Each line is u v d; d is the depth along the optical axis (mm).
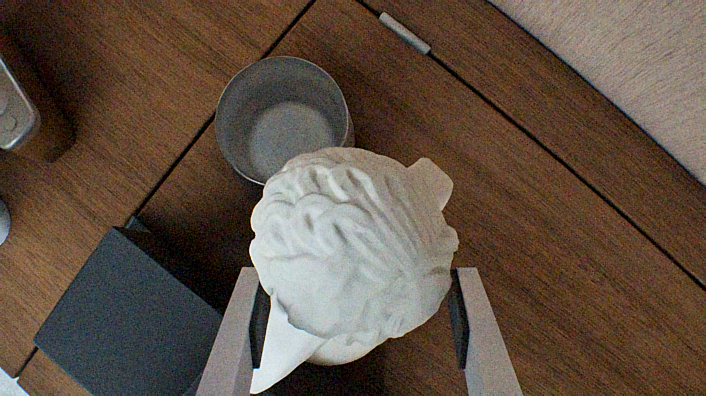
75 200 504
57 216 503
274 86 486
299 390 341
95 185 505
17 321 496
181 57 514
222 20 517
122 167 507
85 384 381
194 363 385
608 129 521
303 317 194
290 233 189
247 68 411
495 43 523
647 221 517
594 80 518
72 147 506
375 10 523
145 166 507
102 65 512
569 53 509
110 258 388
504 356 177
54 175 505
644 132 529
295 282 190
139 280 388
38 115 435
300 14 522
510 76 521
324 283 184
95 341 383
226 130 443
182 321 387
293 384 345
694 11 349
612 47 454
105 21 514
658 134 513
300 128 503
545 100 521
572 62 519
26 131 425
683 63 403
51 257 500
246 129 496
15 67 454
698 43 372
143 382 383
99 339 383
